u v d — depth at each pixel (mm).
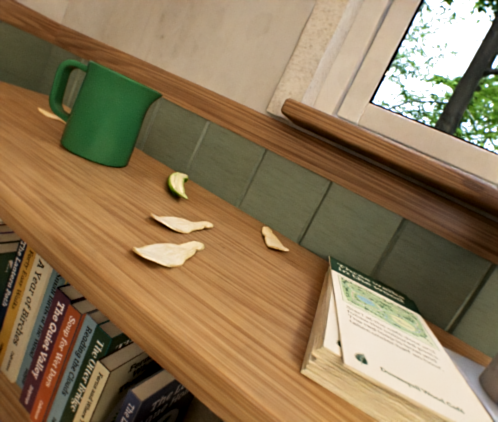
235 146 509
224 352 173
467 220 385
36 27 632
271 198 487
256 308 234
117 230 248
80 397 413
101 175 350
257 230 430
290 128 473
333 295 264
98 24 629
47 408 442
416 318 299
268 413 150
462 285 390
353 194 440
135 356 413
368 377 168
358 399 178
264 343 197
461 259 390
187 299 204
